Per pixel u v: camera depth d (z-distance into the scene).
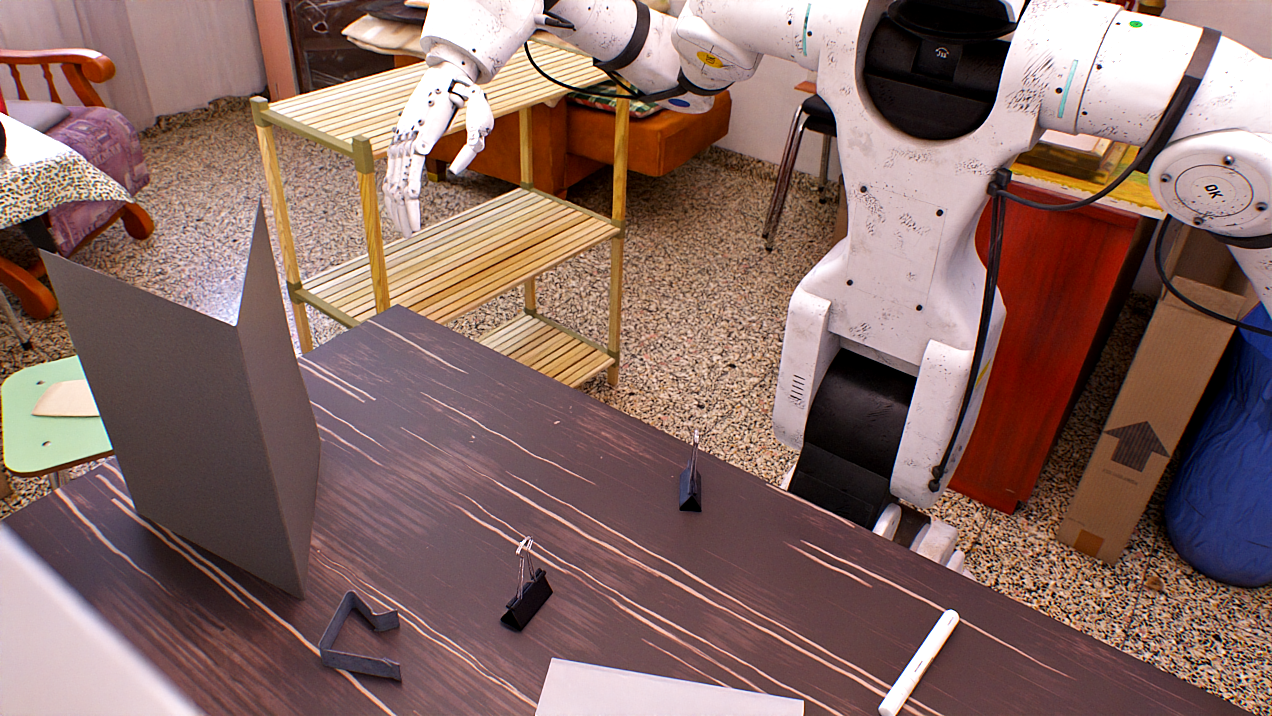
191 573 0.842
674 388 2.362
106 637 0.103
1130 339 2.656
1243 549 1.774
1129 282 2.359
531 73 1.832
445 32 0.873
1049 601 1.815
